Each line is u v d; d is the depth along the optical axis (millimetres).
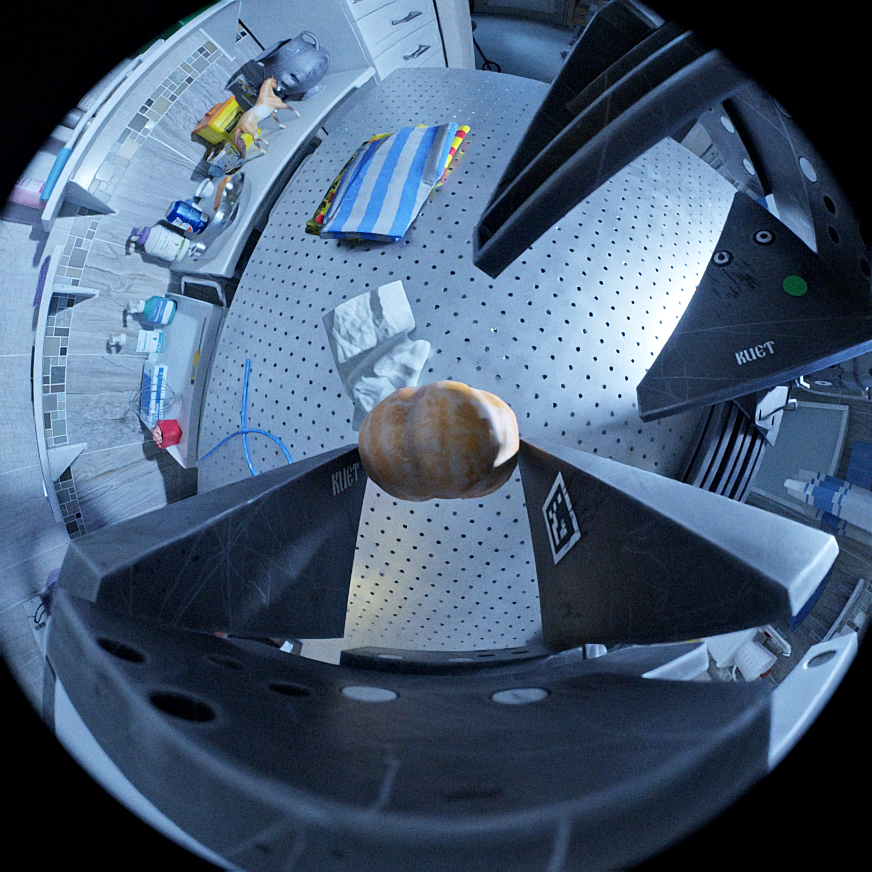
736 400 190
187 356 475
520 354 286
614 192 218
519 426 298
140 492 575
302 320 328
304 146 328
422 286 294
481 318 288
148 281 386
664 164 175
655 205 205
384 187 258
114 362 380
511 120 219
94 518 373
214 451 398
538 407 291
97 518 385
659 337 245
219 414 383
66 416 255
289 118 307
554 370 281
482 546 327
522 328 281
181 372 487
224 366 367
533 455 82
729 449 211
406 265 293
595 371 271
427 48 233
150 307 389
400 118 247
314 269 315
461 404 72
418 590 355
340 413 336
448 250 281
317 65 175
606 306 256
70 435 276
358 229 265
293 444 357
